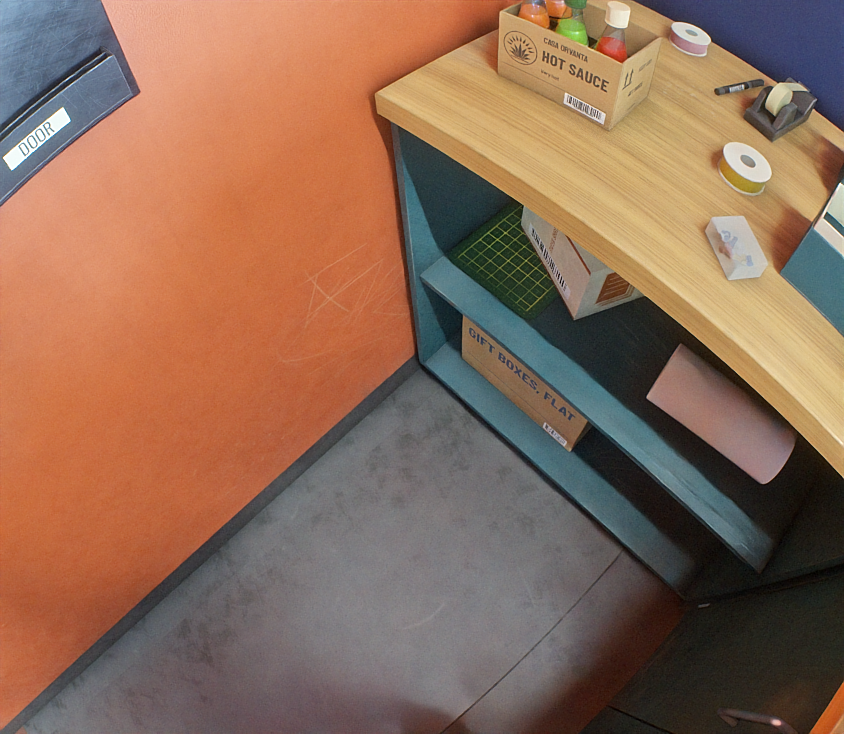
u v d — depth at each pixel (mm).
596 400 984
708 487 898
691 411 875
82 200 505
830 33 569
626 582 1276
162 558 1164
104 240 565
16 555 740
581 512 1365
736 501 881
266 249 800
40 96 378
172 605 1299
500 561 1326
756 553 835
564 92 650
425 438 1476
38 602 864
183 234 658
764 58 721
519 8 627
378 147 824
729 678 675
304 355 1078
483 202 1107
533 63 646
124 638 1254
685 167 620
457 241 1141
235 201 689
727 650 769
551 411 1245
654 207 591
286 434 1237
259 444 1173
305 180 761
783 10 613
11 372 556
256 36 527
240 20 496
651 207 591
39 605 872
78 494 798
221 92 552
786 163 627
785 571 725
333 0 560
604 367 1011
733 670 686
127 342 699
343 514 1398
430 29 708
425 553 1346
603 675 1176
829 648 479
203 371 873
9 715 998
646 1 825
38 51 343
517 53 651
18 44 320
